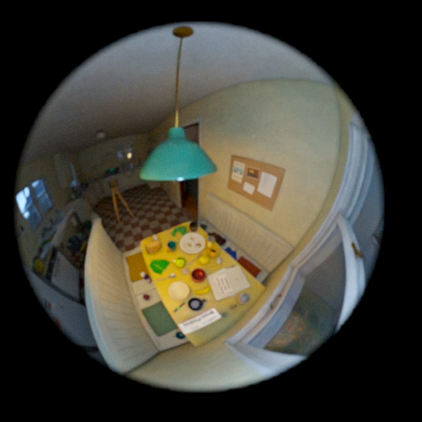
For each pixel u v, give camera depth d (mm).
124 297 582
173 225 2358
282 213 775
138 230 2159
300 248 535
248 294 586
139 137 3671
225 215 1411
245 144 866
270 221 908
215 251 939
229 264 846
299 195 597
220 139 1091
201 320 300
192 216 2639
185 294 601
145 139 3886
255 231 1043
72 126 435
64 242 998
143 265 1073
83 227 1848
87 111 407
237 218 1227
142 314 573
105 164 3283
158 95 791
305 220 584
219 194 1453
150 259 865
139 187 4337
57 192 993
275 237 837
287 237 765
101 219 2362
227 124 919
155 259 872
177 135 331
